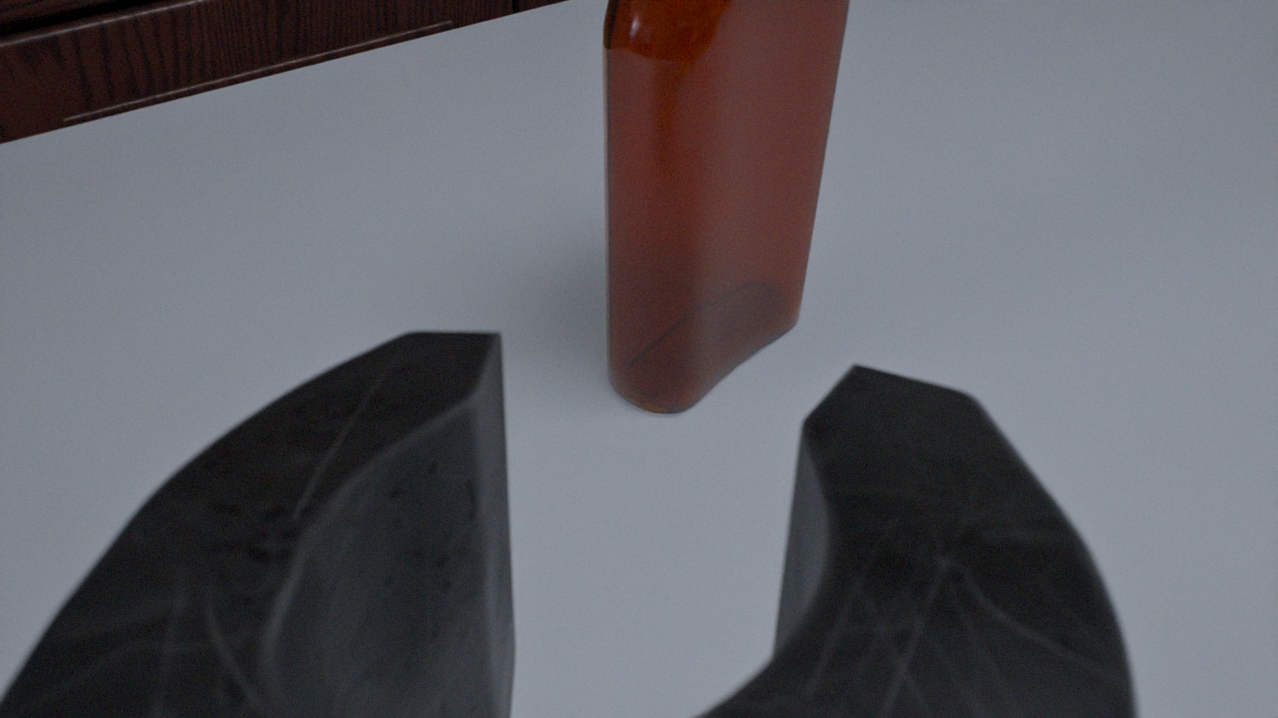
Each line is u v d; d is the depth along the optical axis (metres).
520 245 0.486
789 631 0.115
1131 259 0.484
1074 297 0.465
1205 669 0.337
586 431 0.406
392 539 0.105
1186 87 0.594
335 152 0.538
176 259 0.476
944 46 0.625
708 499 0.383
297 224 0.495
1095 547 0.370
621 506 0.380
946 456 0.109
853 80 0.595
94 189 0.513
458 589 0.121
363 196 0.512
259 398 0.416
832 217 0.504
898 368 0.432
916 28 0.640
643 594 0.354
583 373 0.428
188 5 0.676
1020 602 0.084
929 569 0.088
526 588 0.355
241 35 0.705
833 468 0.102
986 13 0.655
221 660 0.076
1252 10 0.662
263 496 0.093
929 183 0.525
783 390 0.422
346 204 0.507
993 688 0.076
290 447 0.101
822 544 0.094
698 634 0.344
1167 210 0.511
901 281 0.471
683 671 0.334
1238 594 0.357
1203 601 0.355
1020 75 0.602
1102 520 0.378
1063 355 0.439
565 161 0.535
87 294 0.458
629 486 0.387
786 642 0.079
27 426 0.404
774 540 0.370
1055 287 0.470
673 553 0.366
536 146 0.544
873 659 0.078
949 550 0.090
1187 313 0.458
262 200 0.508
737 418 0.411
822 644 0.079
